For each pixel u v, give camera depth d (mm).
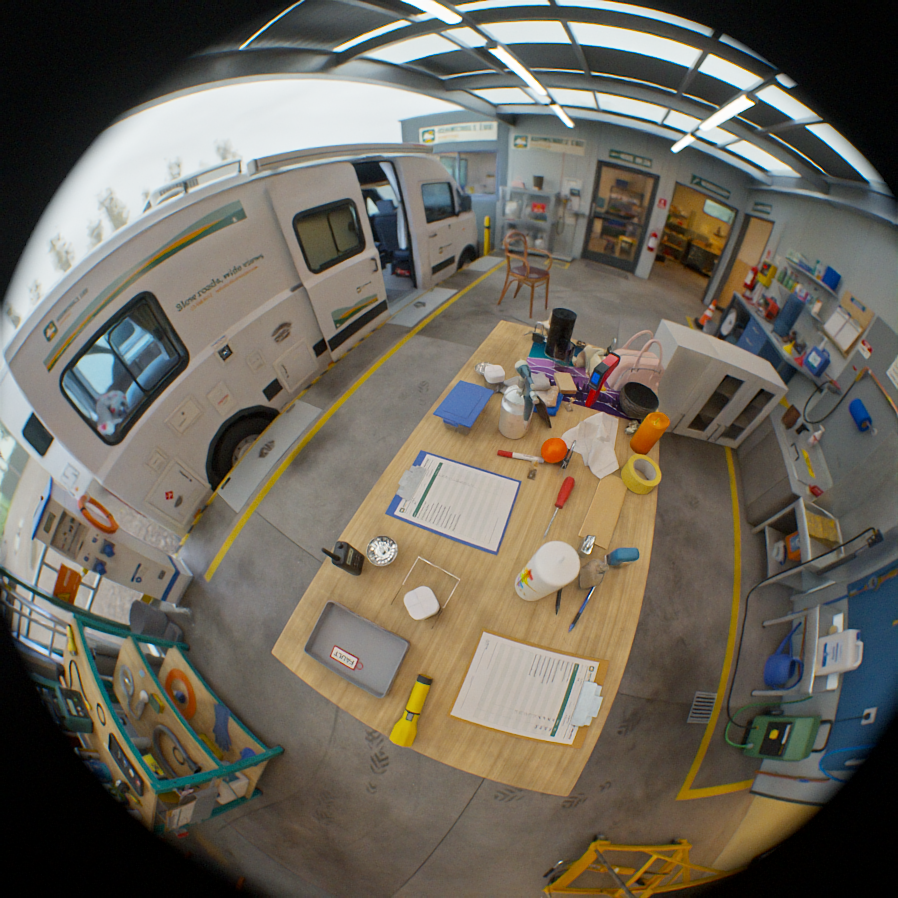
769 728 485
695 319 3251
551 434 886
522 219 3984
